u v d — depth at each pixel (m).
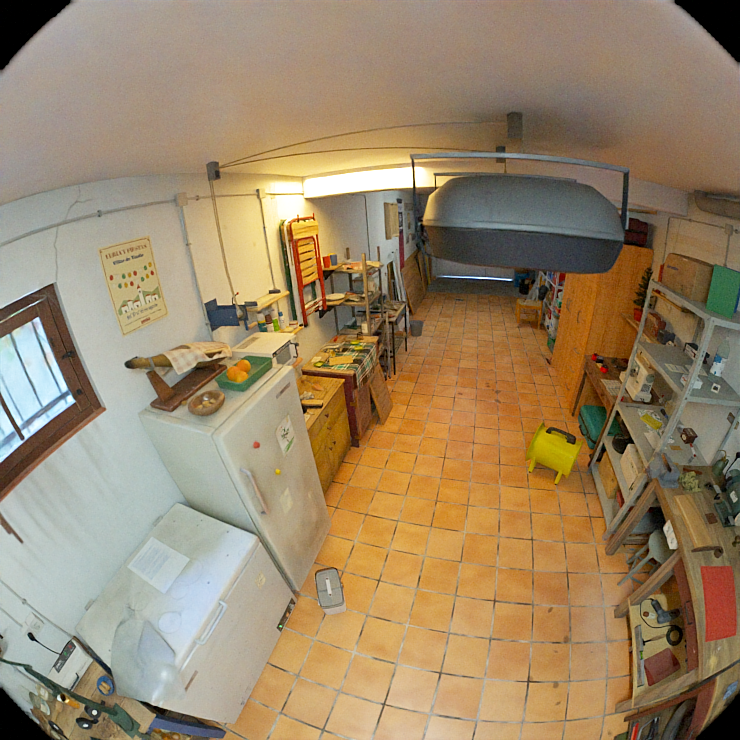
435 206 0.932
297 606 1.734
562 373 3.618
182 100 0.516
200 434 1.125
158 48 0.268
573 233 0.752
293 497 1.652
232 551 1.240
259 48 0.382
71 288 0.901
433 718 1.078
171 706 0.664
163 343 1.417
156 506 1.395
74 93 0.258
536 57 0.414
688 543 0.924
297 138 1.143
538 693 1.084
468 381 4.021
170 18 0.199
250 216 1.910
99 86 0.289
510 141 1.280
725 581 0.661
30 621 0.534
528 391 3.708
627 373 1.918
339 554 2.084
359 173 2.270
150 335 1.333
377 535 2.211
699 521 0.978
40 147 0.365
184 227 1.409
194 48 0.314
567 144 1.157
